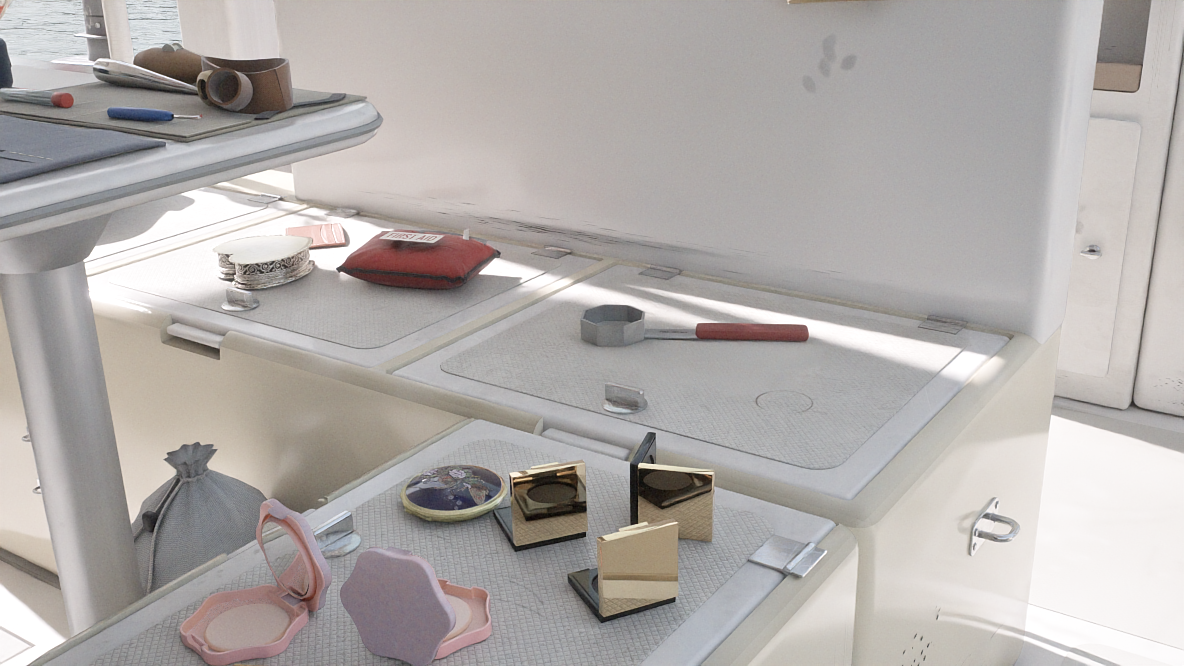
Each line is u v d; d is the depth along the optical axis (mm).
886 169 1296
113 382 1459
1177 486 1885
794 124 1340
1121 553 1710
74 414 919
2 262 858
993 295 1272
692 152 1424
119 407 1468
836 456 1015
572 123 1508
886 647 1014
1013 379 1200
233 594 829
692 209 1448
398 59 1637
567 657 768
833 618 892
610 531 910
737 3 1334
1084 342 2126
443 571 864
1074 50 1165
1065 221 1252
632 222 1503
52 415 914
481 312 1363
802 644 849
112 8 2060
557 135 1526
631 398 1108
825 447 1031
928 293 1312
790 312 1337
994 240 1253
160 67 1164
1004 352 1220
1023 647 1516
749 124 1371
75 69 1290
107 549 964
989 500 1207
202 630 800
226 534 1197
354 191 1762
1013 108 1202
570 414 1107
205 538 1183
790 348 1239
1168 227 2018
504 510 926
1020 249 1241
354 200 1768
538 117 1535
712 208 1432
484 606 819
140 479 1491
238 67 1079
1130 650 1506
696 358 1220
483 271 1494
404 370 1212
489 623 787
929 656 1130
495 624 803
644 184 1475
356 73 1688
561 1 1462
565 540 896
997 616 1330
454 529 918
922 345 1239
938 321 1298
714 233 1441
